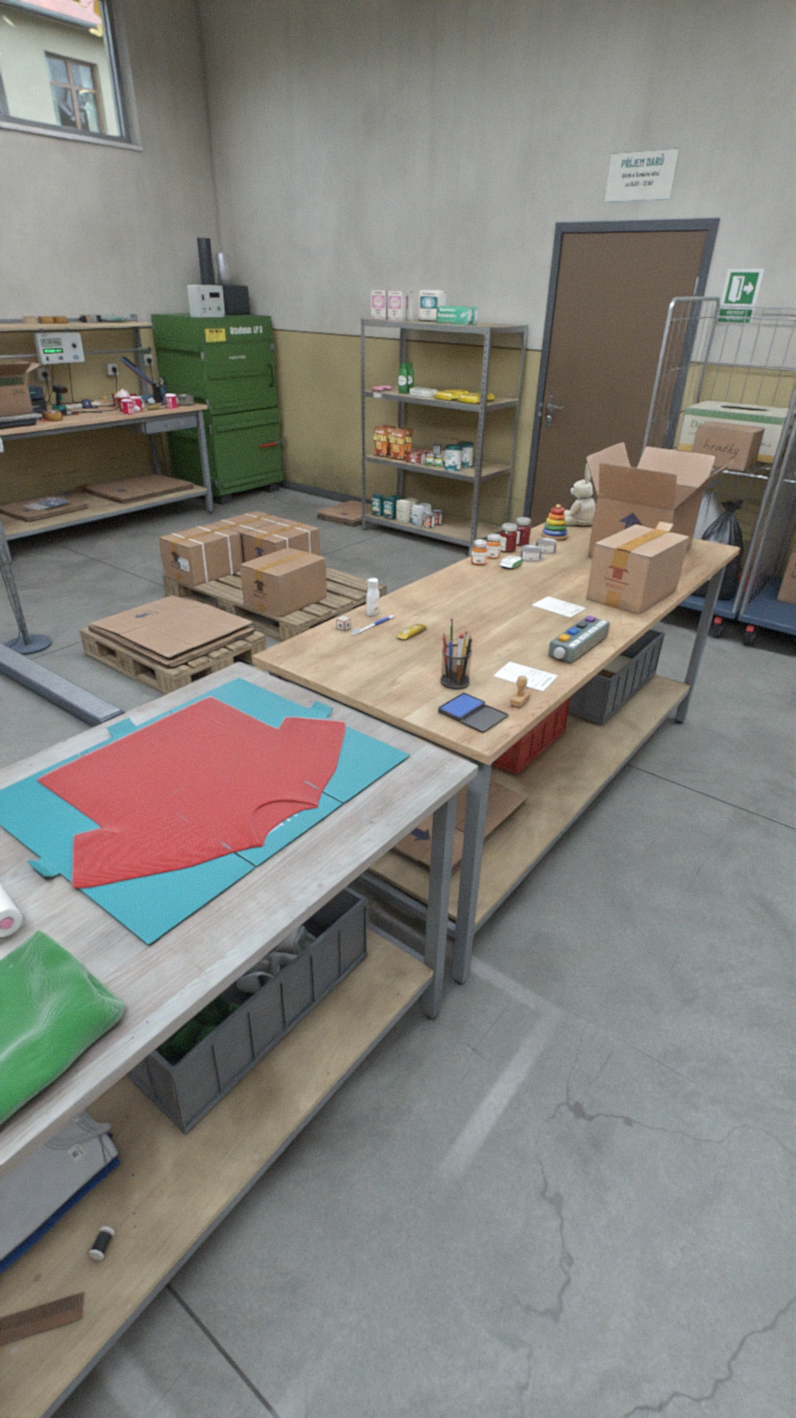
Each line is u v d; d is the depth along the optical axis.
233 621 3.852
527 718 1.805
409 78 4.911
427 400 5.185
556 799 2.568
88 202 5.498
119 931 1.192
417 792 1.533
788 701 3.666
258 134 5.789
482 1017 2.048
